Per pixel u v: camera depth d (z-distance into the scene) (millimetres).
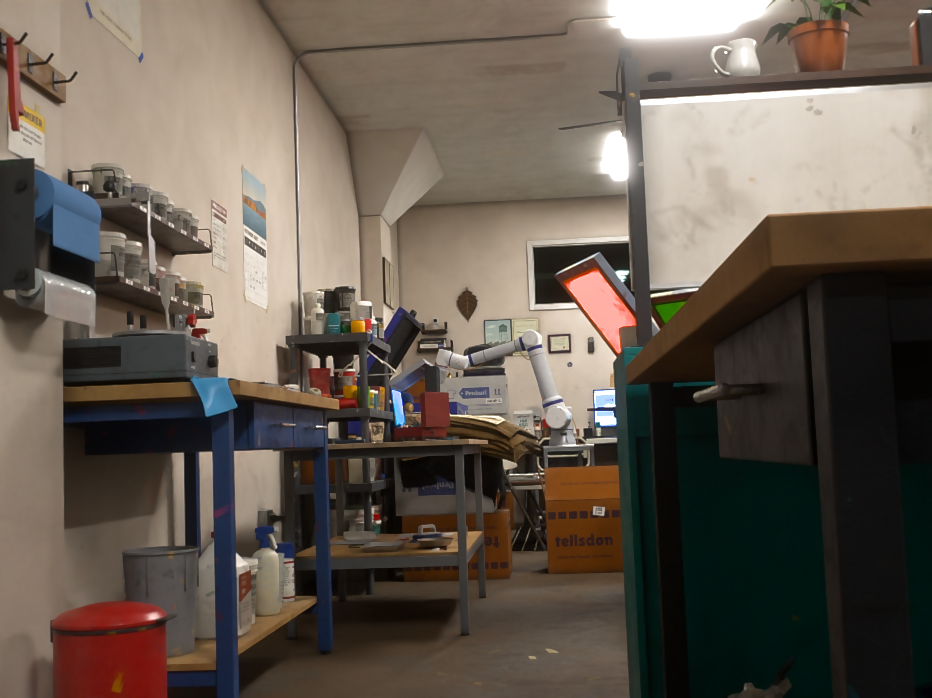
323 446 3988
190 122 4456
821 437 793
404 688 3353
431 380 7411
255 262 5350
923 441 827
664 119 2339
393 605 5145
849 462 764
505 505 9428
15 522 2530
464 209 10514
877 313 771
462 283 10458
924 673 2189
